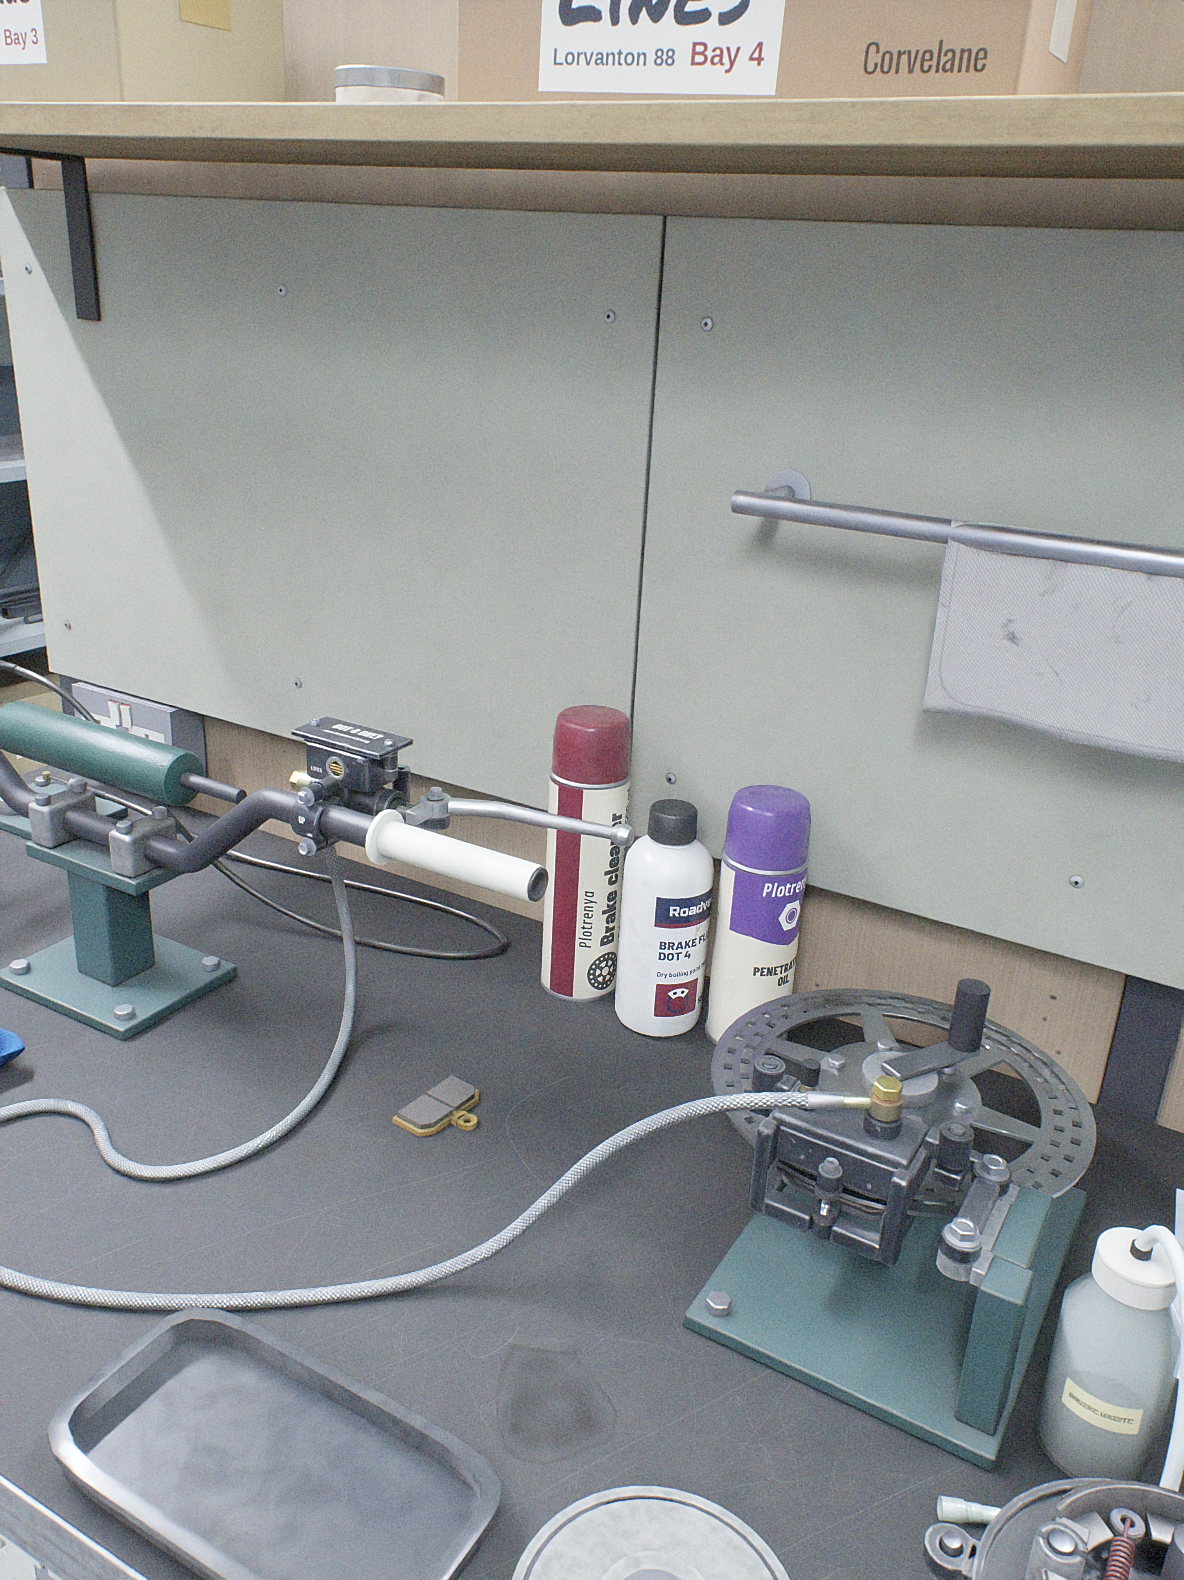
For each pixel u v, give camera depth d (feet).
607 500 3.333
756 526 3.148
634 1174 2.884
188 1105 3.037
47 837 3.365
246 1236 2.650
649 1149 2.967
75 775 4.829
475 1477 2.086
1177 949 2.946
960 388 2.816
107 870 3.284
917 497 2.932
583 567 3.429
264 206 3.597
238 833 3.065
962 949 3.351
